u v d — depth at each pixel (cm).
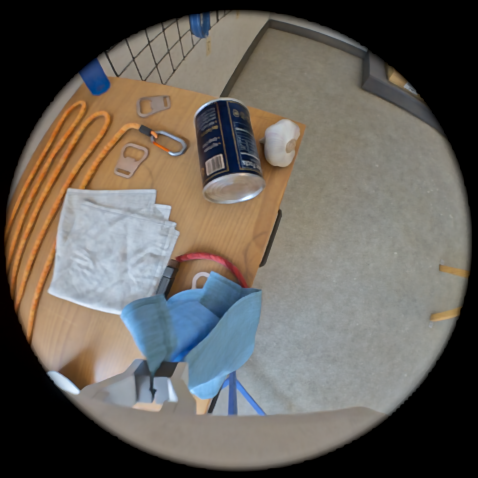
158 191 31.4
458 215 119.9
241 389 85.4
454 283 110.3
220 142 24.1
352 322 104.8
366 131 129.1
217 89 111.6
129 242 29.3
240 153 23.9
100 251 28.9
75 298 26.9
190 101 35.0
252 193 29.6
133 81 35.9
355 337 103.3
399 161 125.5
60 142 32.0
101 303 26.9
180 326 15.9
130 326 12.5
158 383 9.5
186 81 77.9
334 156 124.0
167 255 29.4
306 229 114.1
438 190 122.8
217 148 24.0
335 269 110.2
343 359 100.9
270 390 97.2
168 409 7.3
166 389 9.5
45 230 29.1
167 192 31.4
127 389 9.0
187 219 30.7
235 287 27.7
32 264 28.5
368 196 119.4
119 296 27.6
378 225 116.0
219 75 105.8
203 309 23.1
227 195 29.1
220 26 80.0
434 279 110.5
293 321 104.3
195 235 30.2
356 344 102.6
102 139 33.1
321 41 146.6
